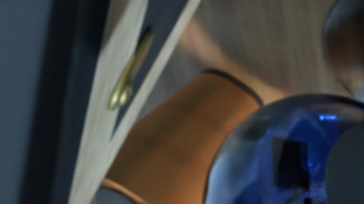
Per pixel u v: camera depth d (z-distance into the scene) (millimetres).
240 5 310
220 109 327
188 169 297
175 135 304
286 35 311
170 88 375
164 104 322
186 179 293
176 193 287
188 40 341
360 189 86
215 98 330
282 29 310
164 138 301
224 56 338
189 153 302
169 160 294
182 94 328
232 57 337
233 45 330
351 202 86
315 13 295
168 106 319
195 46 342
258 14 309
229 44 331
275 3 301
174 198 285
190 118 315
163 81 373
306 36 307
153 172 287
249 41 324
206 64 348
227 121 325
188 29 336
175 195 286
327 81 321
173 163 294
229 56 337
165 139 301
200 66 351
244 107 337
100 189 283
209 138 313
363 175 87
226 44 332
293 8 298
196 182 297
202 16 325
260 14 309
